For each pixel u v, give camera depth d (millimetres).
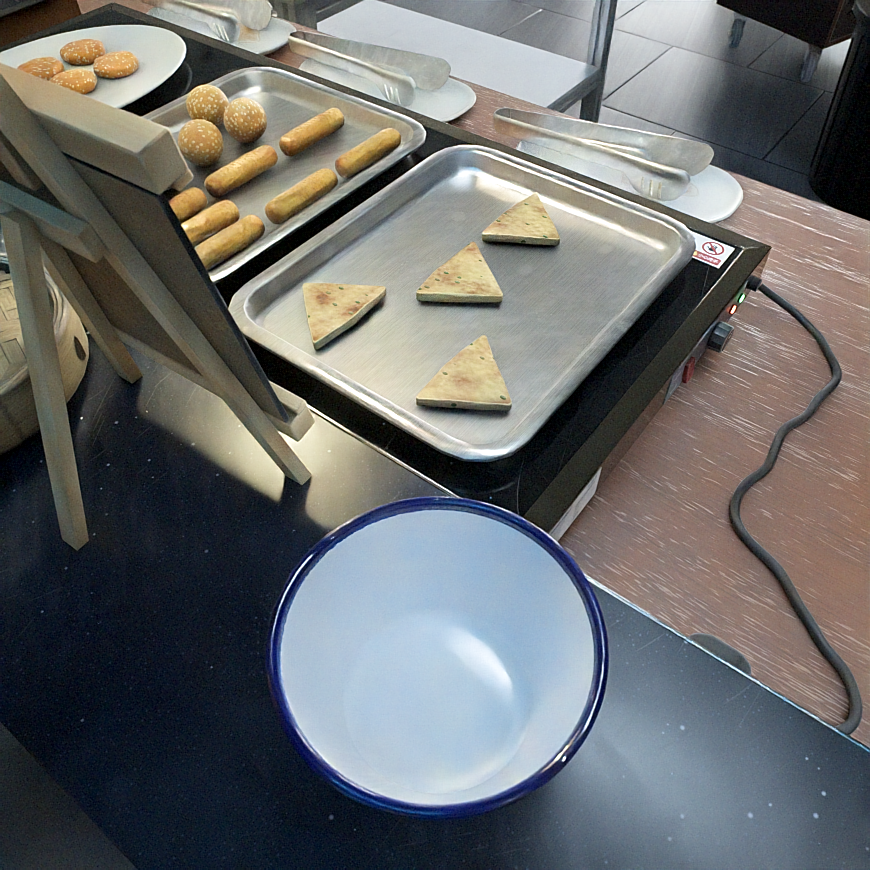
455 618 348
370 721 320
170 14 1085
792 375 621
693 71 2831
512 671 333
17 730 321
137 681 335
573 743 253
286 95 834
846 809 299
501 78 2281
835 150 2160
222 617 355
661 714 324
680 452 570
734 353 637
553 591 307
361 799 242
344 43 957
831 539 520
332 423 432
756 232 747
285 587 291
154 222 256
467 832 295
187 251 260
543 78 2280
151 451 419
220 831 296
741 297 633
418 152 761
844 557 511
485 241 663
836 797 302
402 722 320
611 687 332
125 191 250
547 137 805
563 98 2226
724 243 662
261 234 657
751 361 631
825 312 670
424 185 709
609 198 672
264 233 673
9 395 394
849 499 541
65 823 361
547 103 2180
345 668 327
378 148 730
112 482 405
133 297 341
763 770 309
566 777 308
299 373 562
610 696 329
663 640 346
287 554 376
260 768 311
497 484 496
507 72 2307
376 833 295
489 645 341
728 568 506
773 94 2714
